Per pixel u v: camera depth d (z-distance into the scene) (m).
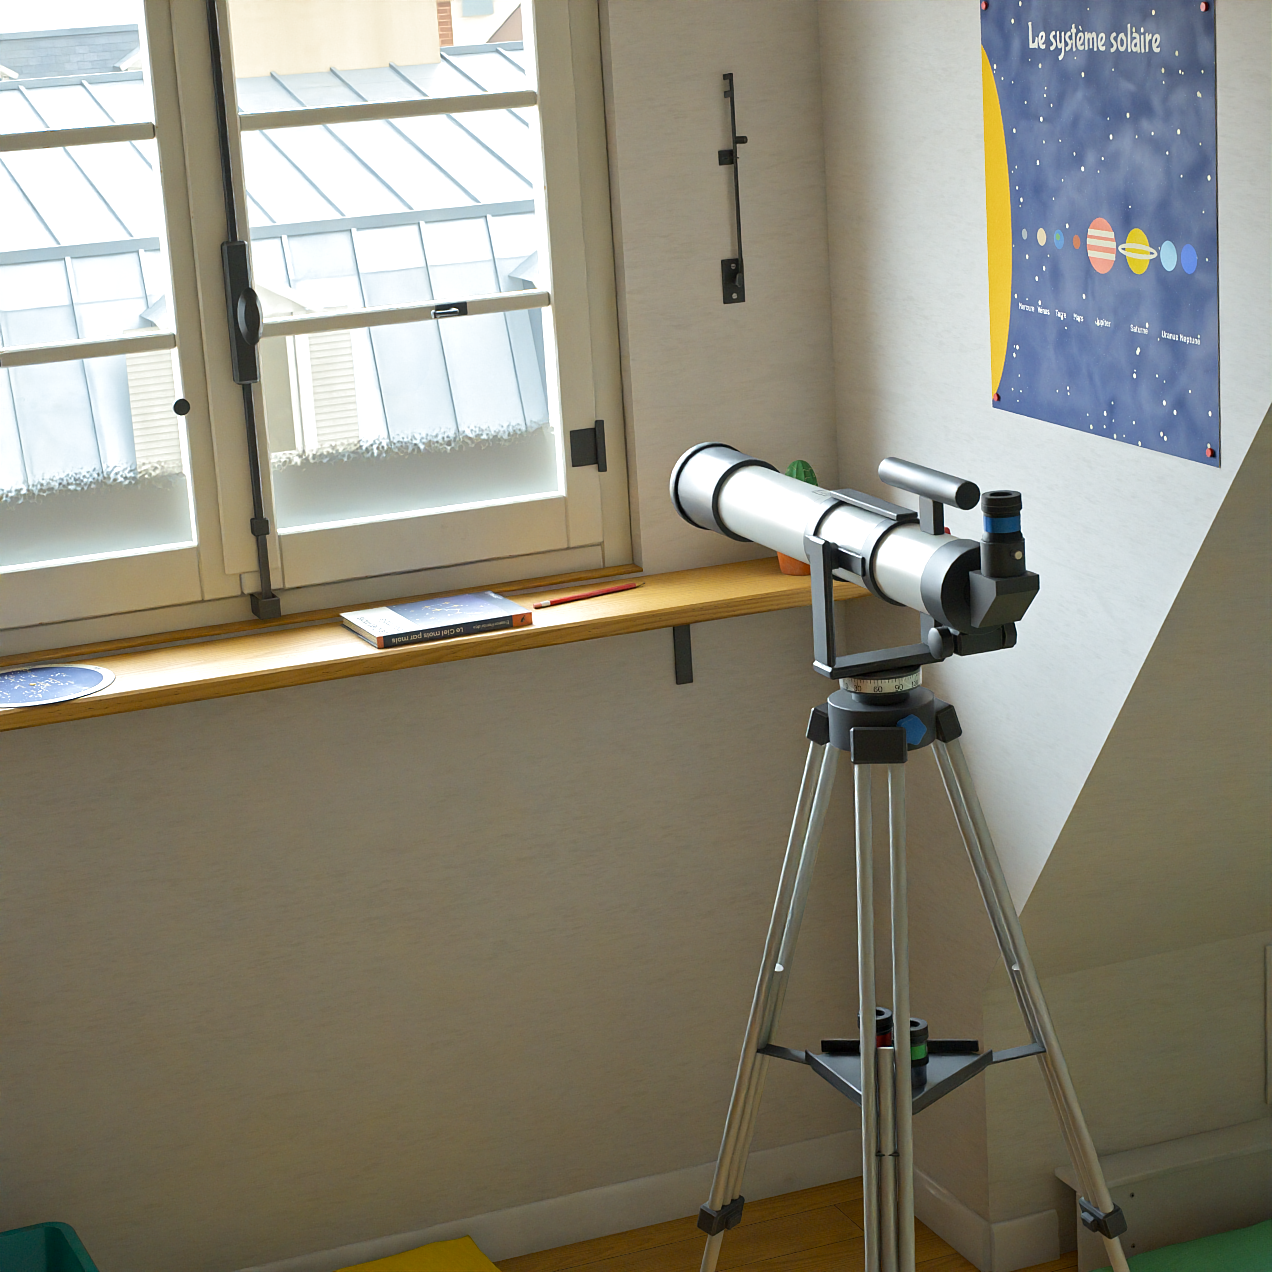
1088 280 3.254
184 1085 3.777
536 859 3.903
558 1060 3.978
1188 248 3.052
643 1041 4.022
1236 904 3.834
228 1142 3.817
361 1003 3.849
